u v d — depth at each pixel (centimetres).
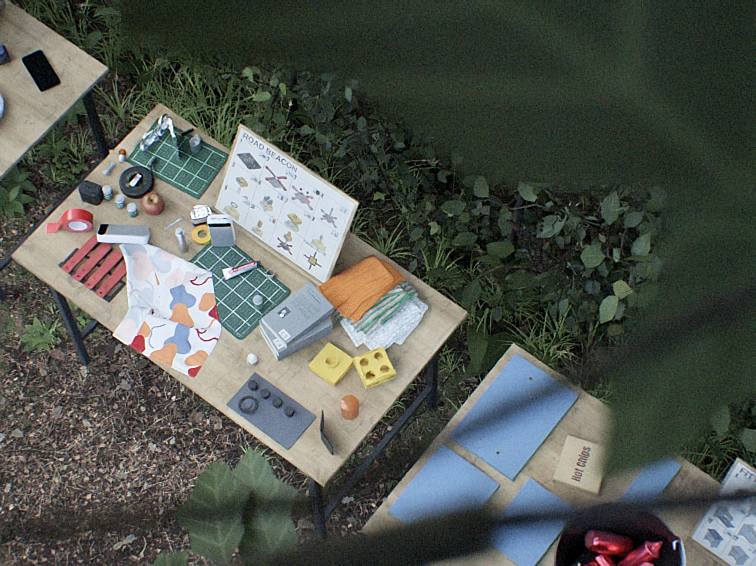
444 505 24.6
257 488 192.9
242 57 27.2
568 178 26.6
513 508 24.9
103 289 525.9
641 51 27.9
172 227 536.8
